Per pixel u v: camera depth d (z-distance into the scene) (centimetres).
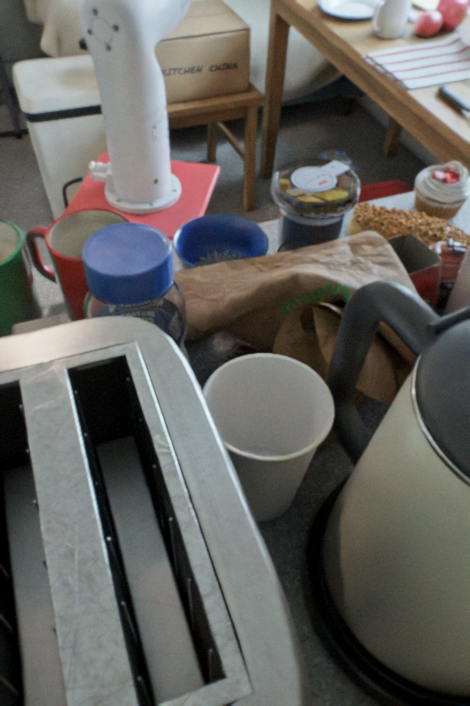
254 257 64.4
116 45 77.1
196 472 27.3
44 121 191.0
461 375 27.3
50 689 27.6
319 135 272.8
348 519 35.7
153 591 30.6
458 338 29.1
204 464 27.6
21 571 31.2
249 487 41.0
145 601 30.2
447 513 26.5
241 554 24.7
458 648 31.6
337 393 42.7
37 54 294.1
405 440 28.3
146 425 29.8
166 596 30.4
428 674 34.4
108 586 23.6
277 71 213.7
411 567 30.1
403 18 150.8
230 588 23.7
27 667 28.2
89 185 100.5
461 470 25.1
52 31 211.7
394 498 29.7
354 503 34.8
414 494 28.0
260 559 24.6
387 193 197.3
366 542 33.2
